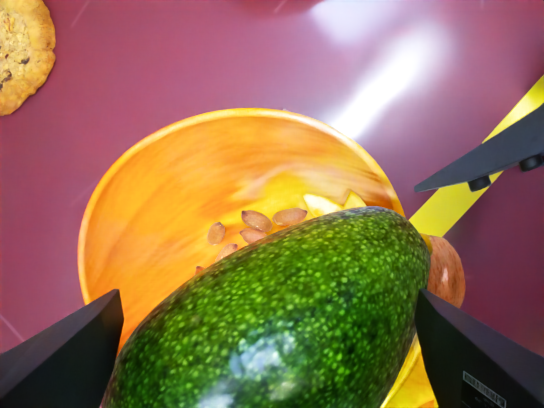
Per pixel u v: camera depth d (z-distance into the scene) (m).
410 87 0.297
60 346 0.090
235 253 0.133
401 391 0.261
